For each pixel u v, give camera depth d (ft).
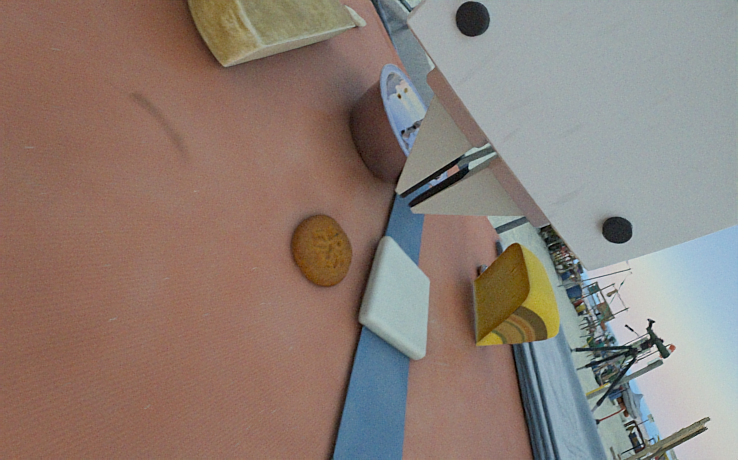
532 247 20.635
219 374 0.260
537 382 1.219
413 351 0.567
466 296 1.075
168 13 0.352
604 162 0.173
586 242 0.201
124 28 0.292
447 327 0.819
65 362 0.169
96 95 0.247
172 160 0.299
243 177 0.389
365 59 1.021
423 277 0.745
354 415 0.383
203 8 0.377
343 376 0.410
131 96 0.279
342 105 0.764
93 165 0.228
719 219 0.166
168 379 0.220
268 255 0.381
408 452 0.453
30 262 0.172
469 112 0.186
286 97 0.548
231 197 0.358
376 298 0.527
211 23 0.383
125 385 0.193
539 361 1.359
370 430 0.395
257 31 0.409
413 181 0.323
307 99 0.615
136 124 0.275
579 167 0.179
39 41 0.217
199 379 0.242
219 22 0.385
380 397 0.448
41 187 0.191
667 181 0.167
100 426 0.172
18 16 0.207
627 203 0.180
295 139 0.534
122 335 0.204
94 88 0.247
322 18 0.621
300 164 0.524
